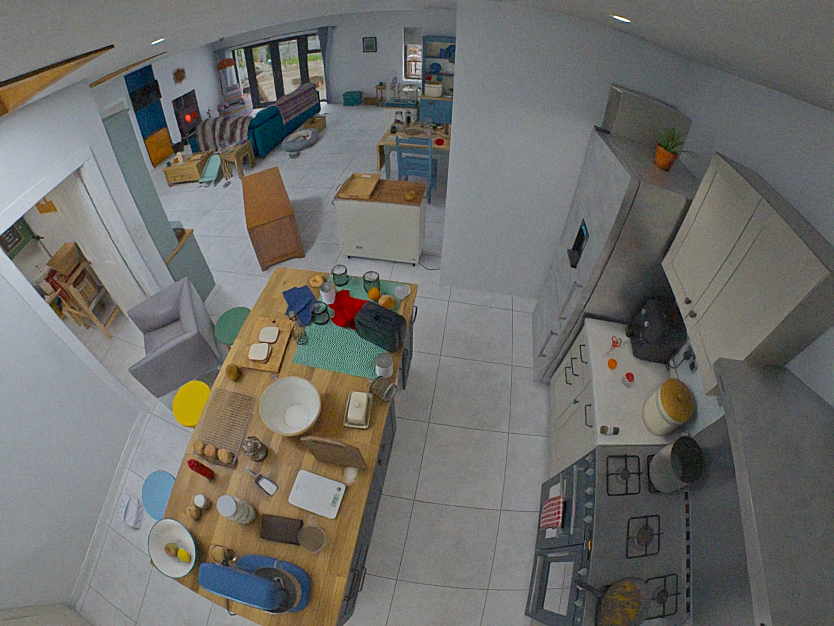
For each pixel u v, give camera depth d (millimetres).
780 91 622
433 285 3339
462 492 2118
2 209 867
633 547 1053
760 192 693
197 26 1059
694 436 1260
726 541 758
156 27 626
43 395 1253
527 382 2661
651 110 1419
